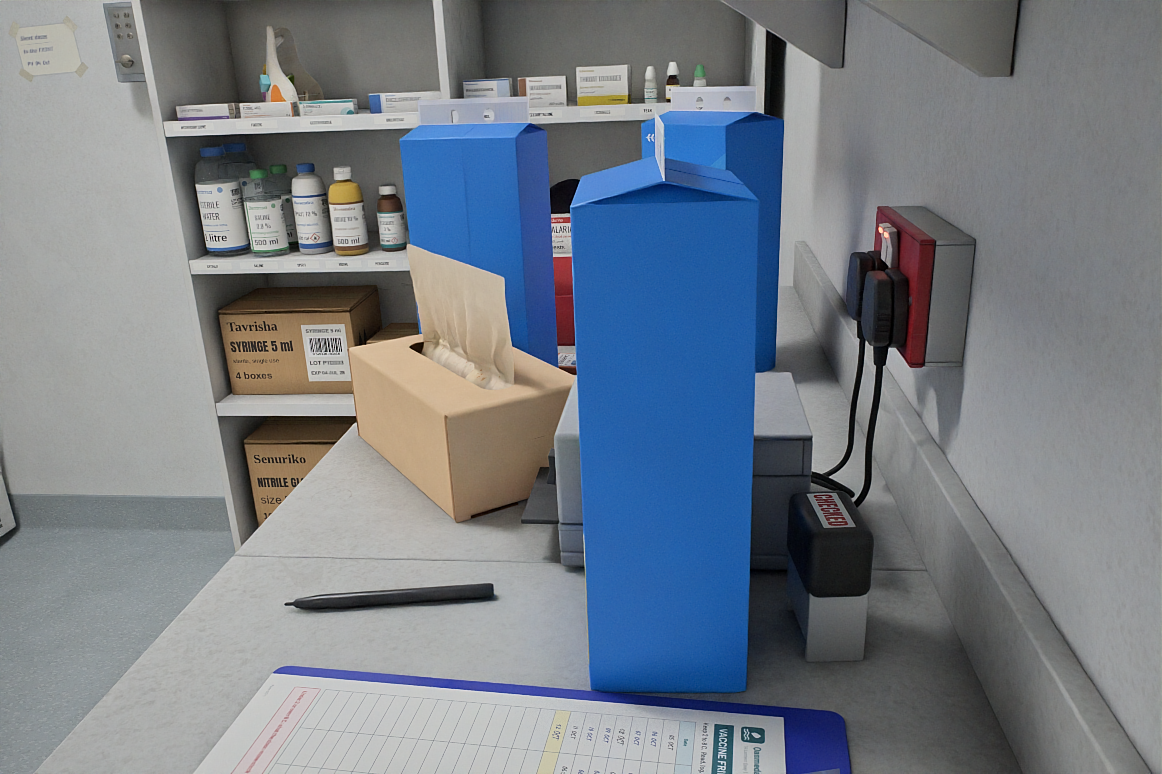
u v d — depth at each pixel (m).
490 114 1.762
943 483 0.602
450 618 0.602
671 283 0.441
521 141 0.895
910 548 0.663
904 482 0.698
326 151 2.179
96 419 2.513
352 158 2.178
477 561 0.674
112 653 2.068
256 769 0.473
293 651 0.575
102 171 2.268
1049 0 0.466
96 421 2.515
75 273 2.370
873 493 0.749
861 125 0.967
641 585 0.498
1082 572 0.426
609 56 2.036
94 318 2.408
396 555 0.684
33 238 2.350
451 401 0.726
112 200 2.291
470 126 0.927
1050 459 0.464
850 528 0.519
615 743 0.480
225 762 0.478
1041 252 0.476
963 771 0.457
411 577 0.653
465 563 0.669
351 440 0.903
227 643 0.586
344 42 2.089
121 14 2.070
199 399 2.456
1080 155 0.429
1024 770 0.450
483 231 0.924
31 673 2.010
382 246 1.959
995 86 0.547
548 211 0.980
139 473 2.557
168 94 1.864
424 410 0.736
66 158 2.267
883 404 0.773
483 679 0.541
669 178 0.438
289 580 0.656
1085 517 0.423
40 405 2.517
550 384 0.755
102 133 2.235
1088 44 0.420
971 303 0.593
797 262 1.375
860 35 0.974
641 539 0.489
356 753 0.481
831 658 0.542
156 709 0.527
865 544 0.514
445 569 0.662
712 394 0.459
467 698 0.519
